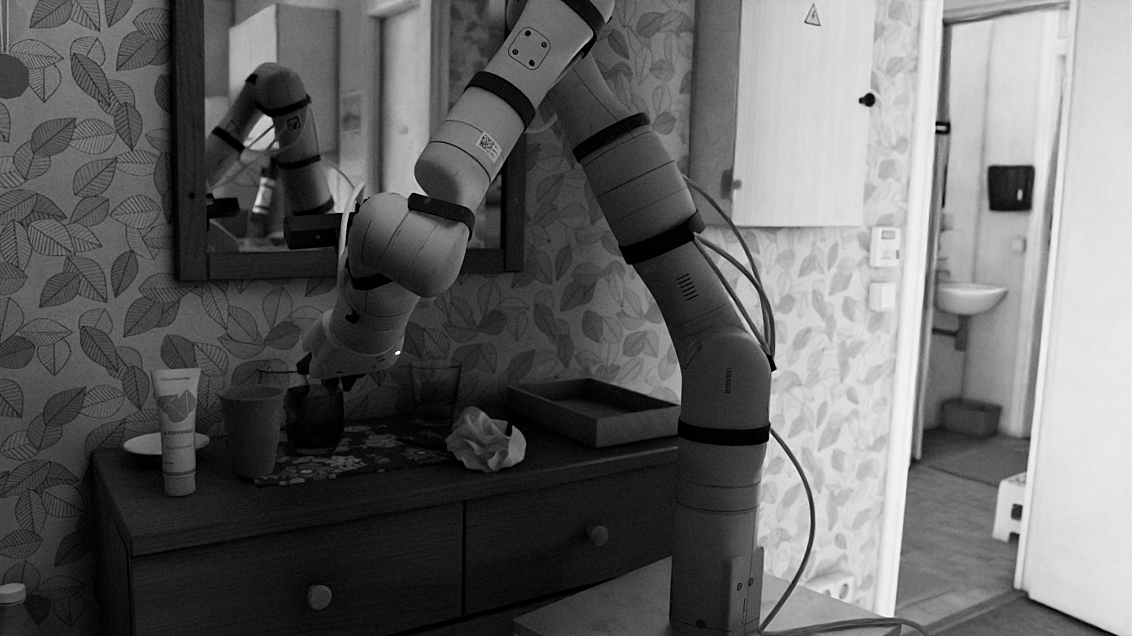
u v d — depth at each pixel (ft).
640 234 3.054
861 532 7.234
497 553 3.934
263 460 3.678
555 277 5.293
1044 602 8.939
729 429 3.043
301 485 3.650
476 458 3.975
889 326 7.089
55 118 3.778
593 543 4.124
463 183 2.685
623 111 3.125
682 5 5.555
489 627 3.960
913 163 6.964
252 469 3.666
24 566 3.924
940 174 13.266
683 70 5.623
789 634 3.191
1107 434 8.323
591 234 5.396
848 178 5.966
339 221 3.247
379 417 4.775
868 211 6.772
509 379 5.208
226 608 3.300
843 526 7.093
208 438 3.979
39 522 3.938
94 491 3.971
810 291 6.524
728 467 3.068
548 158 5.164
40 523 3.941
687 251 3.118
